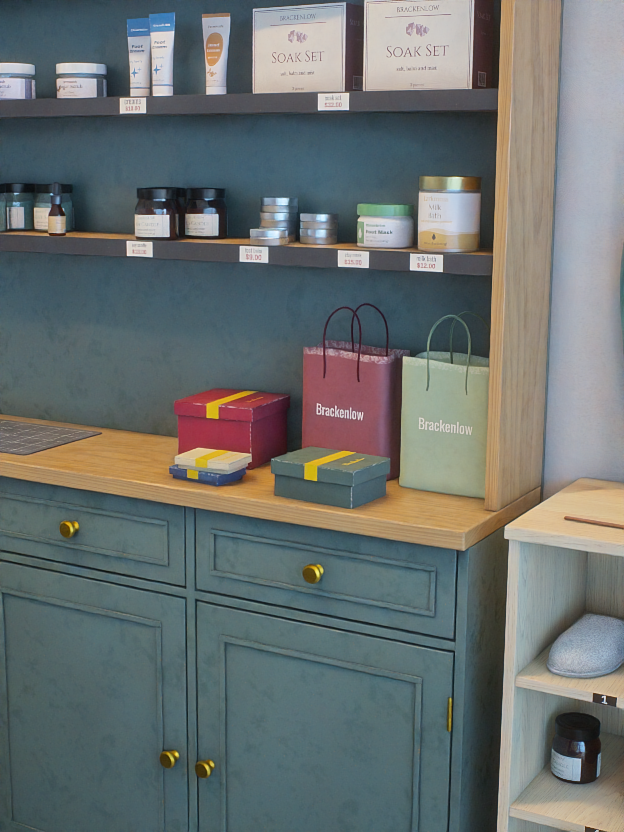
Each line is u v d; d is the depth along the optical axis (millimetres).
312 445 2313
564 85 2130
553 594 2071
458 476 2153
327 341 2365
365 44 2104
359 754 2129
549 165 2109
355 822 2155
